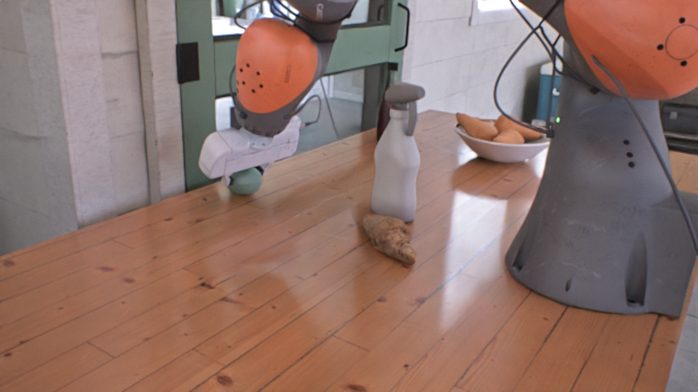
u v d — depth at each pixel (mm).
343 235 1012
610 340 750
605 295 806
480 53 2636
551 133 865
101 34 1028
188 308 778
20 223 1197
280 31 911
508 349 722
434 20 2143
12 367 652
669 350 735
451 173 1355
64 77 981
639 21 675
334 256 937
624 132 811
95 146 1061
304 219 1070
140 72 1119
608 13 687
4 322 731
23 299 782
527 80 3362
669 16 666
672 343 750
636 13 674
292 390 635
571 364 699
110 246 937
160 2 1077
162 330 729
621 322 791
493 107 2943
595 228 804
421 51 2115
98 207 1096
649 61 688
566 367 694
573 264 820
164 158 1167
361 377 660
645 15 672
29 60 1005
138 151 1157
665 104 4477
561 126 854
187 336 719
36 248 920
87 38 1001
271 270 885
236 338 719
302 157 1422
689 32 667
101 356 676
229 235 993
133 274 856
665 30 669
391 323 764
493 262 941
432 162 1428
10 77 1069
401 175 1036
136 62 1108
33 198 1135
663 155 808
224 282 845
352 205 1144
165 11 1090
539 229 863
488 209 1154
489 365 691
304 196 1178
